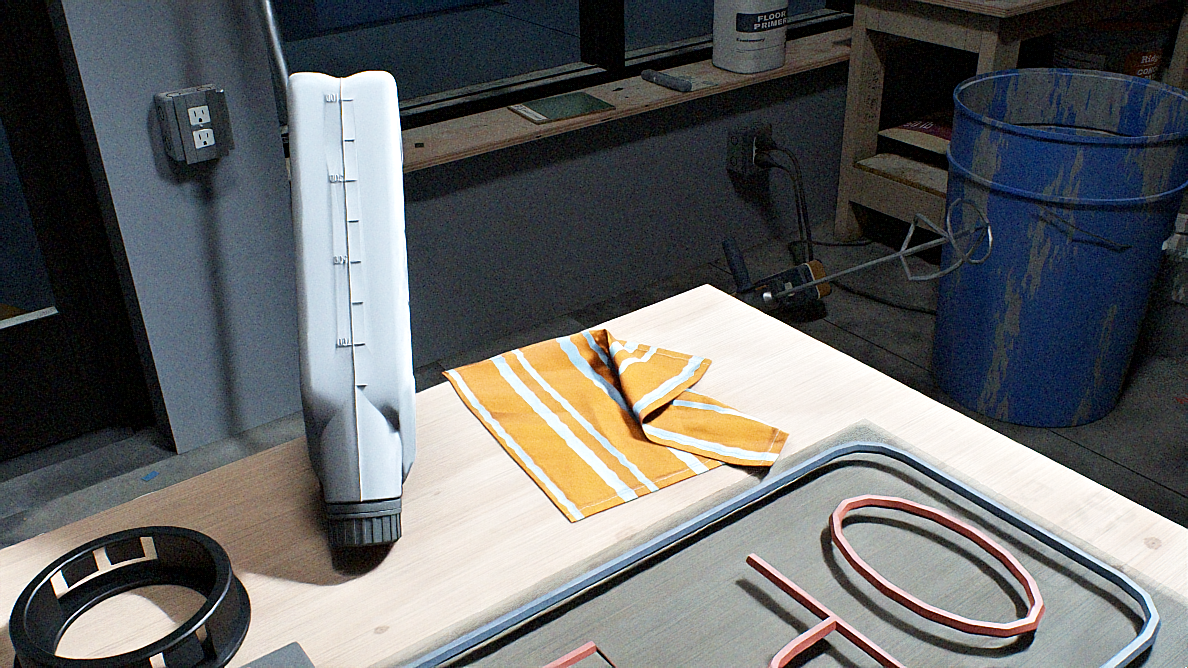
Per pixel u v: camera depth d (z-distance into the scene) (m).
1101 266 1.843
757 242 2.788
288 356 2.083
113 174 1.759
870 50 2.559
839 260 2.695
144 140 1.768
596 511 0.632
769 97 2.612
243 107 1.846
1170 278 2.154
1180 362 2.224
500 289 2.335
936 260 2.681
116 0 1.664
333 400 0.581
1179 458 1.933
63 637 0.554
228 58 1.800
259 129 1.878
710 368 0.775
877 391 0.742
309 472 0.675
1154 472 1.898
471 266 2.265
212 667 0.529
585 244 2.434
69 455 2.025
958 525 0.596
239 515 0.639
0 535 1.823
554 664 0.511
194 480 0.671
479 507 0.640
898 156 2.707
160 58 1.735
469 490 0.655
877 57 2.584
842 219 2.763
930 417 0.713
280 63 1.618
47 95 1.780
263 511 0.642
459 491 0.654
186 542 0.576
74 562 0.564
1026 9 2.222
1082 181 1.768
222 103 1.768
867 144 2.687
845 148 2.681
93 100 1.698
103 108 1.712
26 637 0.512
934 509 0.608
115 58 1.694
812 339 0.808
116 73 1.704
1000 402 2.031
